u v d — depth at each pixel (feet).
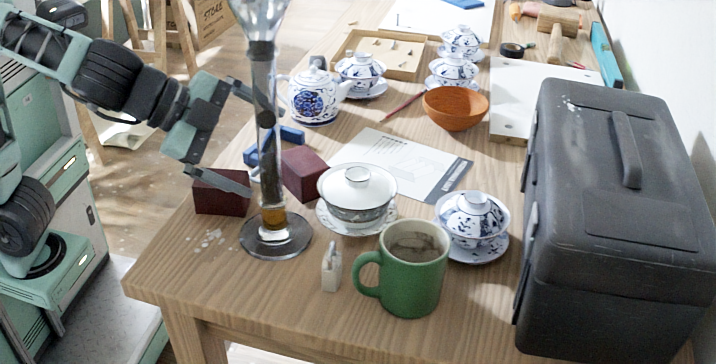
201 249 2.499
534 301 1.870
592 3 5.792
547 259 1.758
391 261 2.055
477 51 4.338
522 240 2.550
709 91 2.461
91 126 6.962
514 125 3.356
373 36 4.575
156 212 6.605
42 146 3.954
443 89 3.502
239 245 2.529
